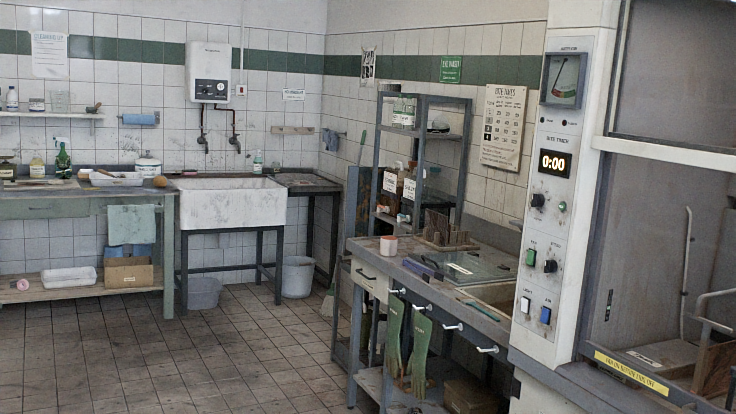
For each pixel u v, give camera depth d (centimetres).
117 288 412.2
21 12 401.0
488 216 325.2
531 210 187.5
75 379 337.8
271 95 488.7
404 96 367.0
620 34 164.8
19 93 409.9
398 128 341.5
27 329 395.1
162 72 448.3
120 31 430.2
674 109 182.4
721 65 188.2
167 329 410.5
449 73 350.9
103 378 341.1
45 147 423.6
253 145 490.3
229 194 429.1
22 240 428.7
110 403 316.7
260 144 492.8
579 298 180.2
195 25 452.1
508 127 306.0
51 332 393.4
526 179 299.0
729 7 184.5
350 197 363.9
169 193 407.8
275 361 376.4
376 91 427.3
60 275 426.1
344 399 337.5
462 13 340.4
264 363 372.9
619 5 164.2
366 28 438.8
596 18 163.4
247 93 479.8
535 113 292.2
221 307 455.0
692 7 177.2
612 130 172.4
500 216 316.7
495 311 225.8
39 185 384.0
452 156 351.7
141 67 441.3
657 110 179.1
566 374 177.8
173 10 443.9
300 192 456.4
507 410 297.5
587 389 170.5
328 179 487.0
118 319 420.8
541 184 183.4
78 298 452.4
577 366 180.9
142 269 416.3
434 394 308.2
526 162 298.6
